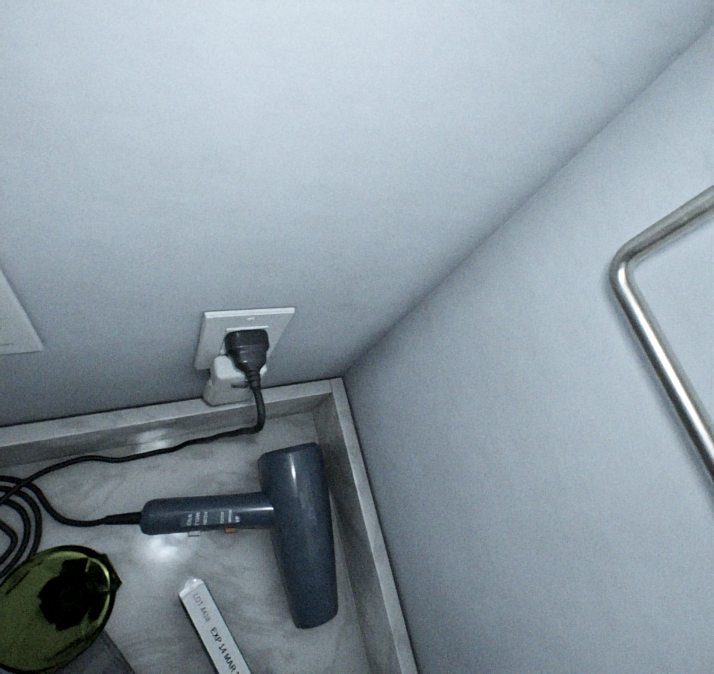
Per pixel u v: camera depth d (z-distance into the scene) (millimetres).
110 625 444
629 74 207
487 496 347
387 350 470
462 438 369
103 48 133
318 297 337
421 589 446
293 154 194
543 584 303
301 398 544
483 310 335
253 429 333
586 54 188
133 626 451
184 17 131
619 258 189
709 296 202
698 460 211
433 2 149
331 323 394
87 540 465
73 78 139
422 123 199
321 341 431
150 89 149
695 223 165
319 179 214
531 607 314
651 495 232
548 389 286
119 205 193
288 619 513
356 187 227
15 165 161
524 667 325
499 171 250
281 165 198
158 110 157
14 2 117
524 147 236
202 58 144
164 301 279
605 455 254
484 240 326
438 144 215
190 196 200
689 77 203
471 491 364
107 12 125
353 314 389
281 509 497
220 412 496
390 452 481
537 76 192
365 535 505
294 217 236
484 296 333
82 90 143
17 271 214
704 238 202
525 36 171
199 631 424
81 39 129
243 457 571
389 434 480
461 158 230
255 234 240
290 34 145
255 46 145
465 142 219
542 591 304
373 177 224
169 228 216
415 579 455
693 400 170
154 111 157
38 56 130
